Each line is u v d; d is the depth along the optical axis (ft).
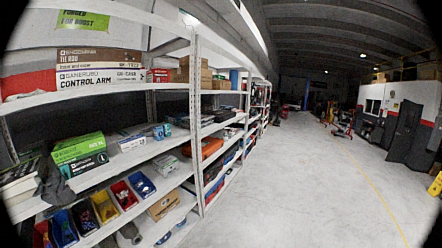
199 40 2.218
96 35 1.603
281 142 11.400
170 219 2.563
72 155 0.844
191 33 1.973
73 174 0.845
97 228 0.951
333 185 5.135
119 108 2.774
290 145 10.719
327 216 3.428
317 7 9.723
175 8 3.280
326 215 3.491
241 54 9.562
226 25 6.603
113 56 1.206
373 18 5.661
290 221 3.652
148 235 1.976
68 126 1.558
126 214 1.437
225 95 8.374
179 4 3.337
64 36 0.925
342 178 5.520
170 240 2.750
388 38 6.199
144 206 1.710
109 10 0.698
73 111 1.636
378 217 2.192
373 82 11.619
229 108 7.119
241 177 6.538
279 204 4.577
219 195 4.953
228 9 4.900
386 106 8.382
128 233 1.648
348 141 11.502
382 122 9.207
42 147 0.785
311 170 6.806
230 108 7.091
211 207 4.373
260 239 3.105
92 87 0.880
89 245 0.683
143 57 2.845
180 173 2.782
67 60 0.669
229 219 3.985
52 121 1.179
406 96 4.672
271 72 23.547
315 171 6.652
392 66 11.437
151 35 2.981
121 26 2.063
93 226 0.949
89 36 1.461
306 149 9.839
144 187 2.111
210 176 4.114
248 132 7.785
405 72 4.450
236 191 5.498
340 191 4.572
